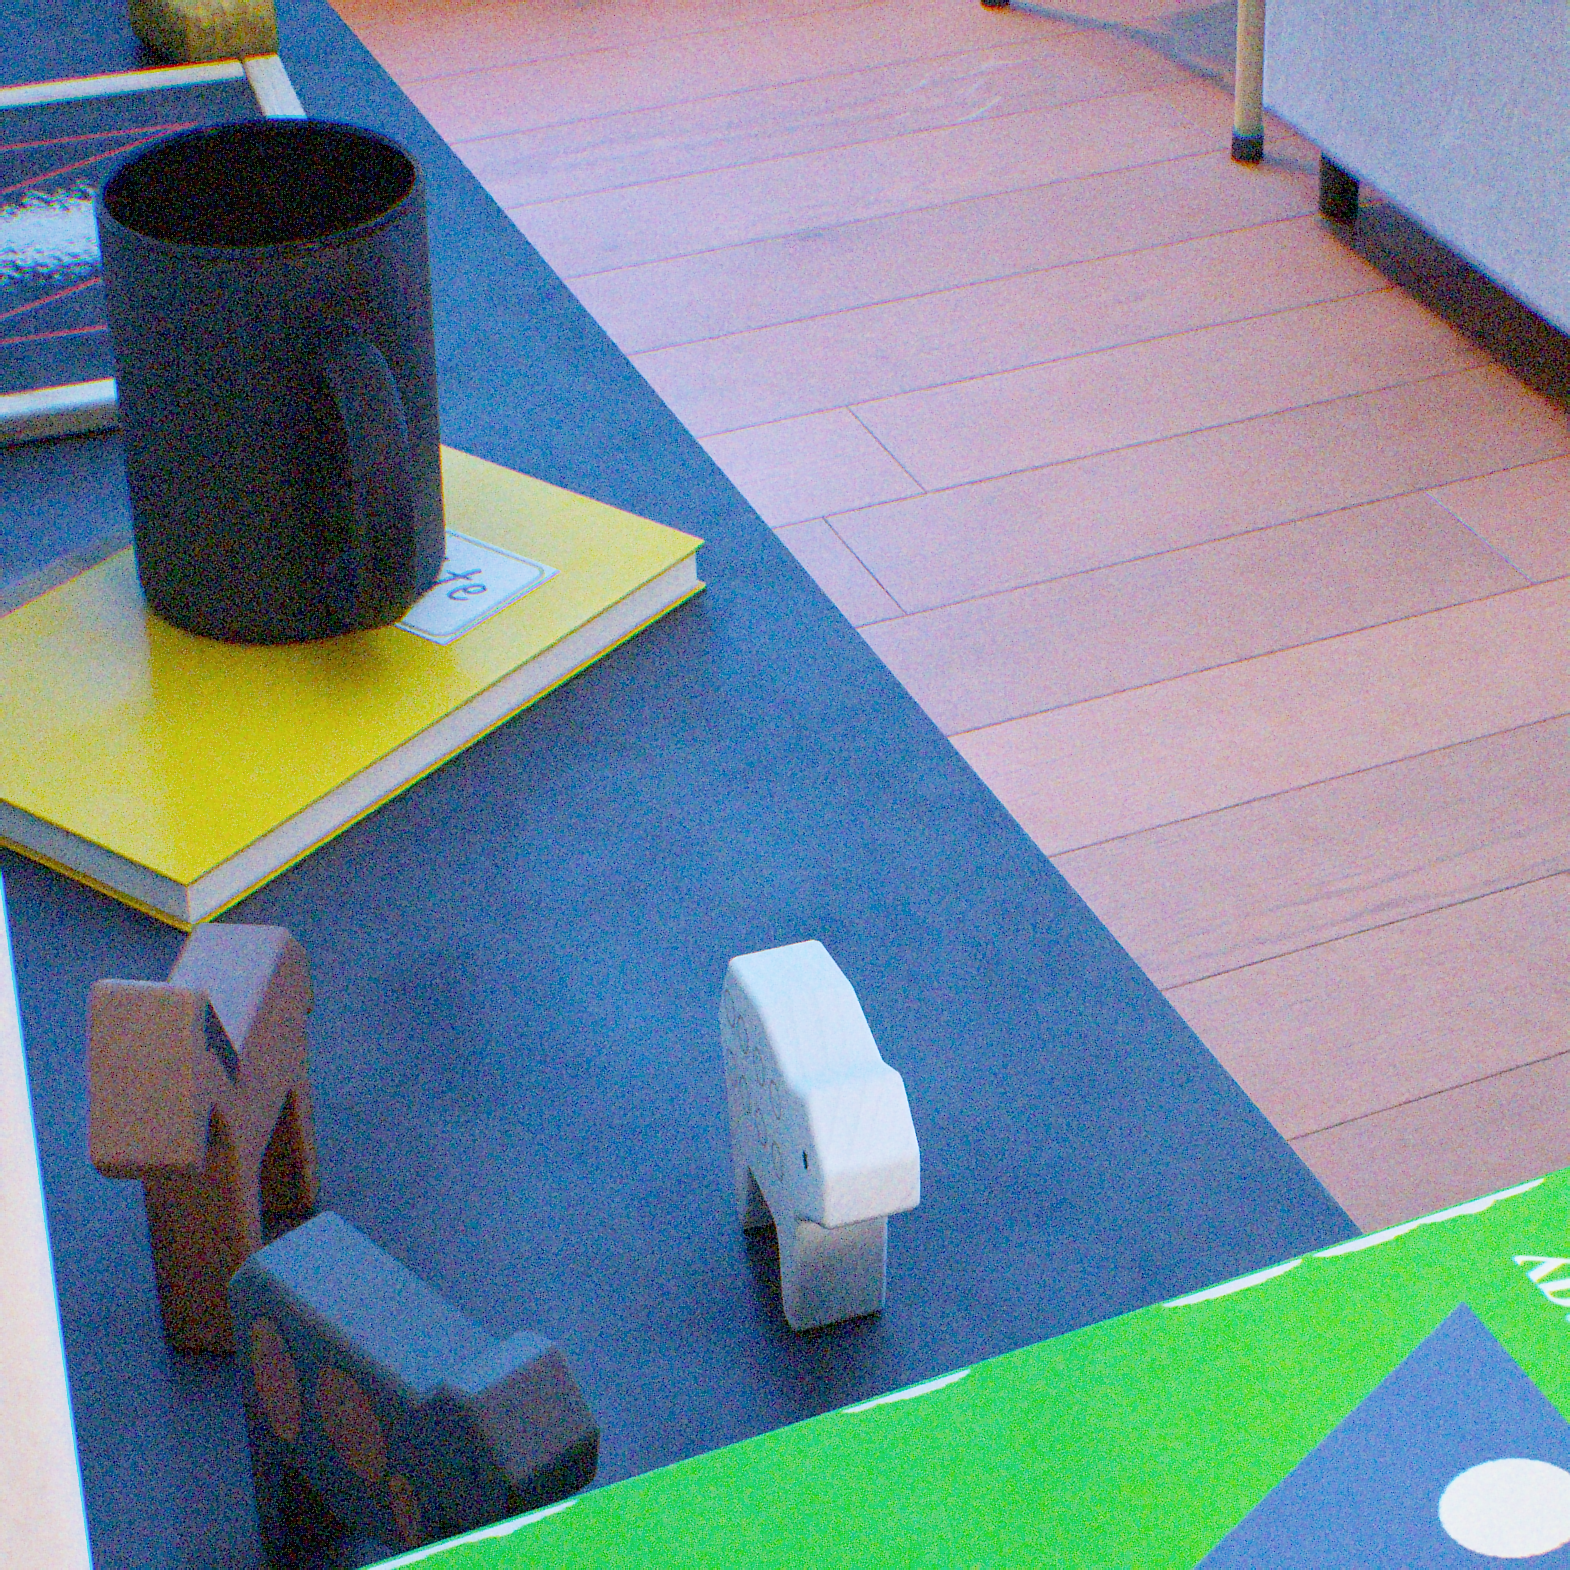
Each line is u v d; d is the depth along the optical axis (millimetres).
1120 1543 609
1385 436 3341
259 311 942
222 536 970
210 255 935
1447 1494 619
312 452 962
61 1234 798
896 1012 869
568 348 1175
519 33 4196
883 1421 634
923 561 3139
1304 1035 2560
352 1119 833
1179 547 3161
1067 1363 647
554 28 4210
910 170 3861
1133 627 3044
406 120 1337
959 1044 858
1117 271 3646
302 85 1366
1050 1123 832
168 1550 716
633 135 3940
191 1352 765
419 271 975
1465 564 3137
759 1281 785
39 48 1397
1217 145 3921
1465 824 2790
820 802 947
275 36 1383
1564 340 3514
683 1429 746
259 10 1374
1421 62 3442
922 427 3354
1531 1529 612
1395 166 3526
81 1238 797
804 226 3737
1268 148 3915
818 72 4096
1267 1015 2580
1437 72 3419
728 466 3287
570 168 3863
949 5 4277
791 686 996
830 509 3218
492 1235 798
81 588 1011
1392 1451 628
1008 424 3359
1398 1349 650
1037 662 2995
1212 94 4045
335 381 934
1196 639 3027
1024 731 2903
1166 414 3378
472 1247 795
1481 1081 2515
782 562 1055
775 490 3248
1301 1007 2588
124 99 1331
